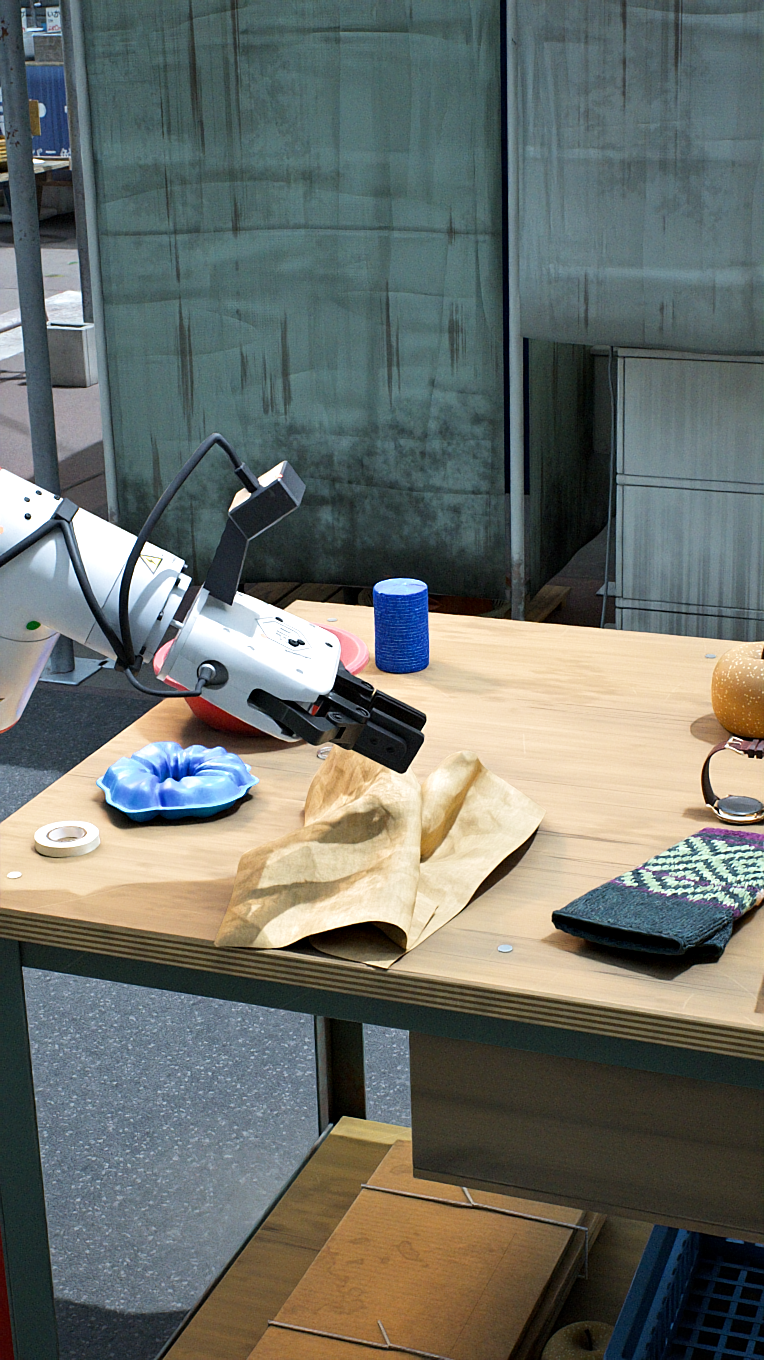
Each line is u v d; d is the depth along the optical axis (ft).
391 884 4.626
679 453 12.267
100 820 5.328
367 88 12.332
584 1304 6.350
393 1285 6.182
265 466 13.389
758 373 11.948
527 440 15.244
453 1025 4.664
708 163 11.260
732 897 4.652
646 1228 6.702
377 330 12.810
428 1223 6.466
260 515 4.443
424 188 12.417
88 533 4.498
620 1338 5.423
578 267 11.684
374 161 12.465
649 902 4.651
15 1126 5.208
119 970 4.949
